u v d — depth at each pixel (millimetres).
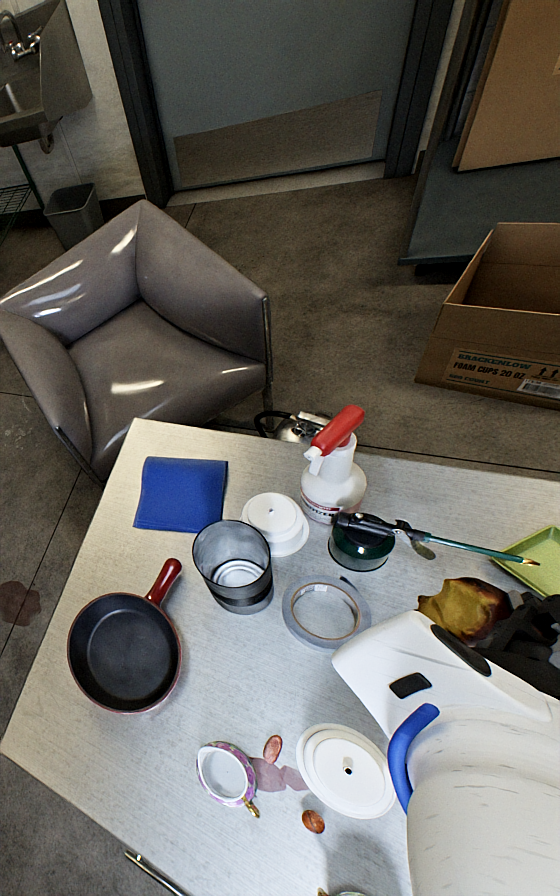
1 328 1729
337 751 630
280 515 786
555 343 1309
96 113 2373
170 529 935
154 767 776
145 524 961
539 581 672
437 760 267
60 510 2107
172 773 762
